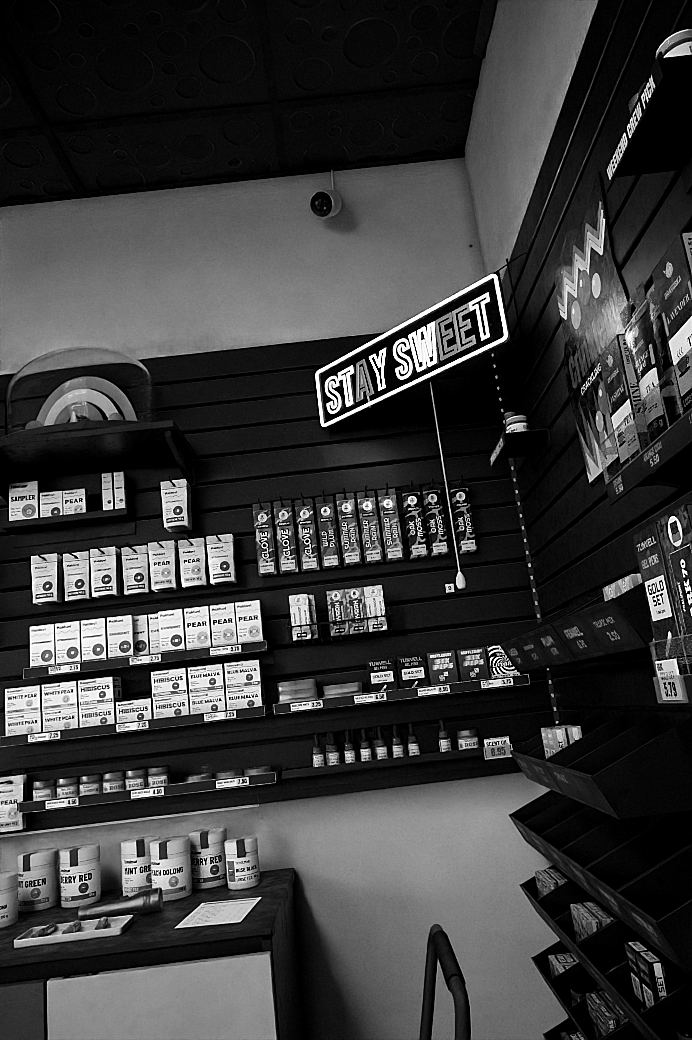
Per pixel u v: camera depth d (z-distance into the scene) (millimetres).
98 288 2165
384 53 1874
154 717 1779
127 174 2180
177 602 1925
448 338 1720
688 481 818
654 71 786
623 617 905
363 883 1780
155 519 1978
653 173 1031
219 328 2130
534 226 1587
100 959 1345
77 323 2139
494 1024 1706
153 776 1732
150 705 1785
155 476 2006
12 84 1832
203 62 1839
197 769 1827
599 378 1307
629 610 902
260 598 1925
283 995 1393
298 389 2061
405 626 1904
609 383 890
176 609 1921
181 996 1290
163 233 2206
